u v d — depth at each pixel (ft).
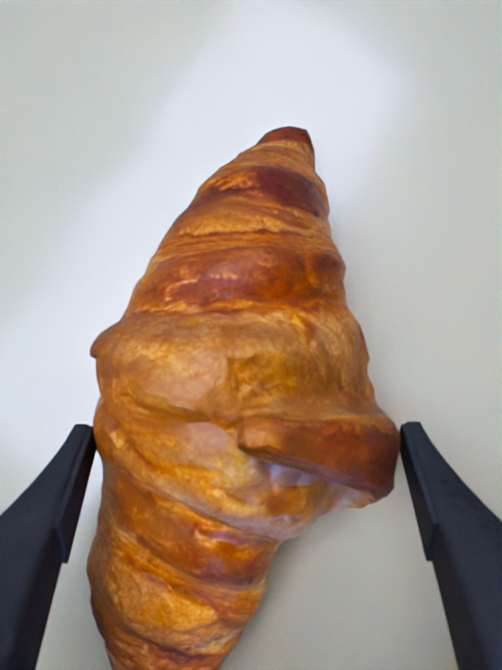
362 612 0.595
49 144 0.640
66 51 0.645
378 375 0.608
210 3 0.641
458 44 0.624
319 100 0.628
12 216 0.638
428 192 0.617
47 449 0.621
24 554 0.413
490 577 0.393
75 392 0.623
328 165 0.624
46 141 0.641
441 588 0.428
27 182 0.639
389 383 0.607
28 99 0.644
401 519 0.599
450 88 0.622
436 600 0.592
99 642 0.607
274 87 0.632
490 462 0.598
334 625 0.596
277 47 0.634
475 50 0.623
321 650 0.595
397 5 0.630
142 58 0.641
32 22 0.650
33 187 0.638
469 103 0.620
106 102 0.640
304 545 0.602
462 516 0.439
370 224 0.618
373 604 0.595
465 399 0.603
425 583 0.594
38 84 0.645
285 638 0.598
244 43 0.636
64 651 0.608
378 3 0.631
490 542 0.418
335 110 0.627
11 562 0.407
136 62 0.641
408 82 0.625
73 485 0.474
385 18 0.630
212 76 0.636
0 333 0.631
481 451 0.599
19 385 0.626
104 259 0.630
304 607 0.599
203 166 0.630
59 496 0.461
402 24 0.629
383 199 0.619
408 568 0.596
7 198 0.639
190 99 0.635
